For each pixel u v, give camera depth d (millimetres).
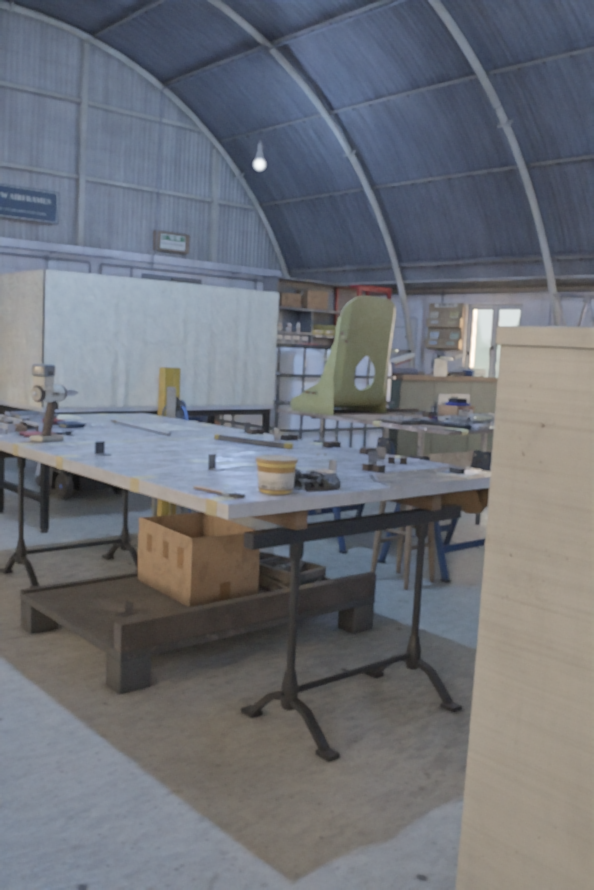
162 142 11981
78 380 4969
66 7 10357
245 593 3381
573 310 10495
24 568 4183
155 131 11890
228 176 12796
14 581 3950
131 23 10507
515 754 1318
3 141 10489
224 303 5616
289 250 13415
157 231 11846
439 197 10716
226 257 12968
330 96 10476
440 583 4280
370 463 2869
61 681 2818
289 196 12596
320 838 1972
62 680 2827
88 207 11367
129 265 11765
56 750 2336
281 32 9773
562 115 8783
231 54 10547
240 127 11972
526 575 1290
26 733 2427
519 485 1293
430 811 2113
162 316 5304
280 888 1776
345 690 2866
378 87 9904
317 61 10007
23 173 10702
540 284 10809
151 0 9865
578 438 1214
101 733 2456
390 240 11599
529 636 1290
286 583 3494
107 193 11513
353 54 9611
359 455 3275
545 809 1279
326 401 4650
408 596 4024
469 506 2940
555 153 9190
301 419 6472
